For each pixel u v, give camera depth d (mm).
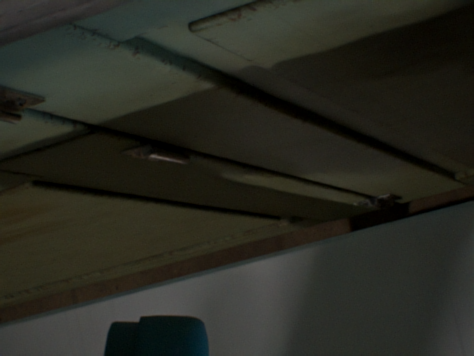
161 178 696
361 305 389
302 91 586
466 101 682
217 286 406
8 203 679
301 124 632
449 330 379
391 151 800
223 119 579
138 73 466
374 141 761
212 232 1000
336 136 688
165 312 411
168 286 411
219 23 435
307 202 933
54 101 479
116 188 731
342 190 923
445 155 870
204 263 1268
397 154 816
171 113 544
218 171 715
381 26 485
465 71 604
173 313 410
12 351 429
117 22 401
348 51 513
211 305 406
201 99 530
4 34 356
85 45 416
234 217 941
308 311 395
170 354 133
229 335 403
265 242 1248
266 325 399
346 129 701
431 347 381
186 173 698
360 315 389
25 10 340
